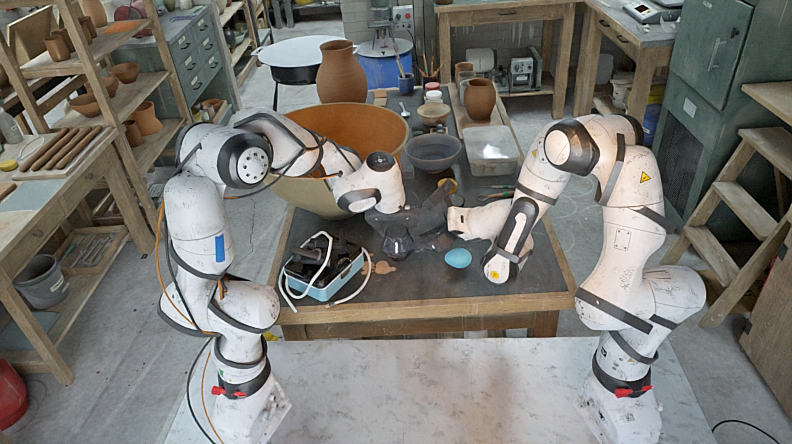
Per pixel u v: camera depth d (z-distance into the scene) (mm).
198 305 1071
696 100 2486
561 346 1386
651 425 1117
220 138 969
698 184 2516
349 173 1317
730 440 1871
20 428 2138
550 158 1054
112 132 2643
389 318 1485
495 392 1289
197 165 997
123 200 2812
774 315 1922
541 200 1192
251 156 955
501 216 1309
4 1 2374
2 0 2336
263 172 987
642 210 971
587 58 3615
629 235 987
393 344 1436
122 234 2892
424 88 2645
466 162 2074
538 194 1188
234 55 4933
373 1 3671
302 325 1559
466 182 1955
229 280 1131
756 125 2301
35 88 2945
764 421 1918
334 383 1347
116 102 2984
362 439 1214
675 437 1158
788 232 1823
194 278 1029
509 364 1353
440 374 1344
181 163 1006
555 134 1029
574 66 4329
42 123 2695
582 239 2842
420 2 4083
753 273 2106
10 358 2239
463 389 1303
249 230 3146
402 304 1468
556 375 1315
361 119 1925
